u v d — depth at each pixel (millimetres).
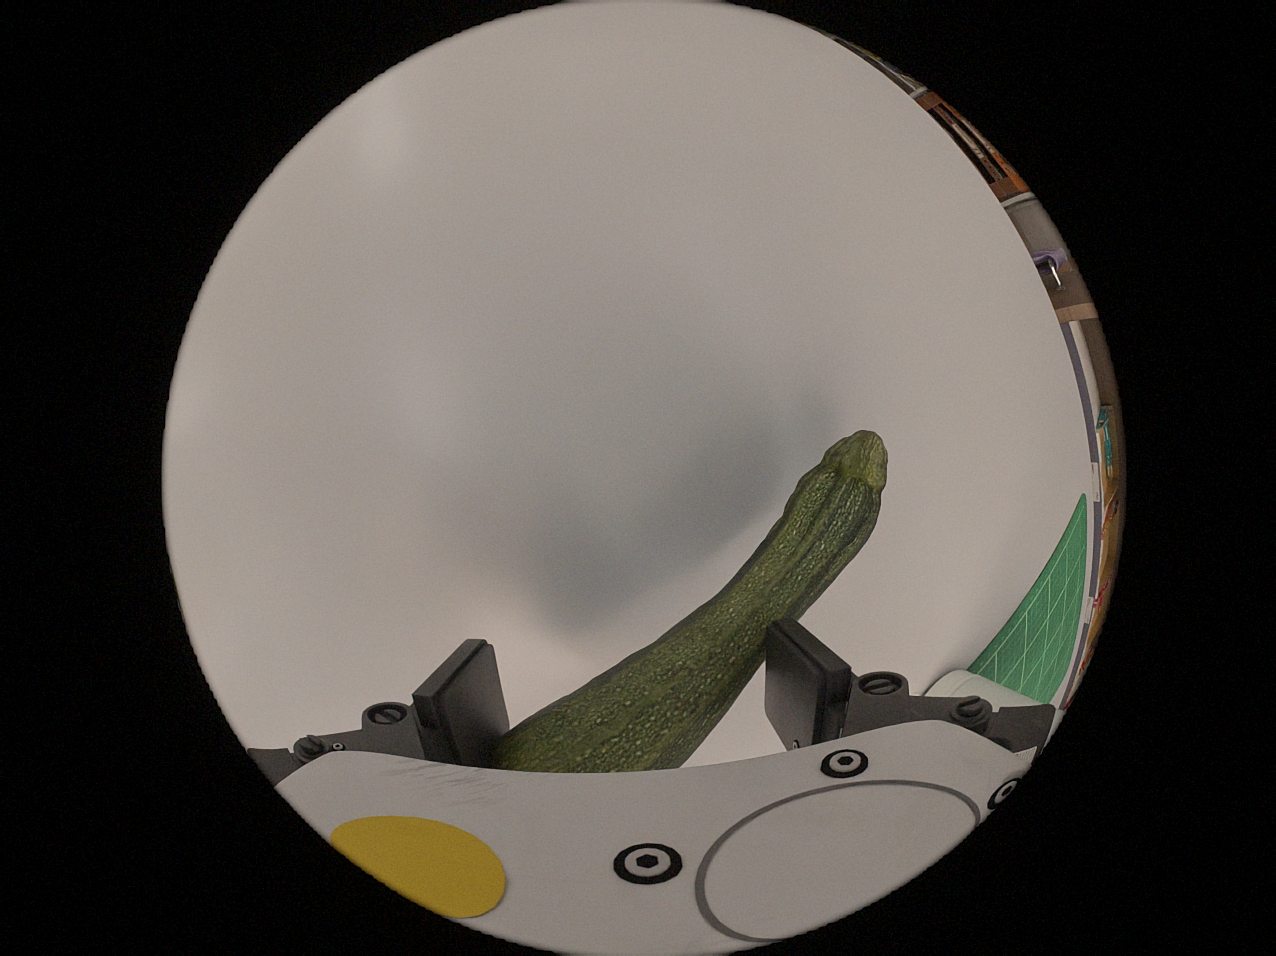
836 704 74
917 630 205
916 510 201
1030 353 223
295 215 144
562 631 175
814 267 189
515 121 164
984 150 844
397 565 164
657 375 179
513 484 171
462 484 168
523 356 170
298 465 154
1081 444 246
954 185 213
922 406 201
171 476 127
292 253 147
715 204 181
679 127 177
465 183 162
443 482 166
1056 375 233
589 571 176
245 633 146
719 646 109
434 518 166
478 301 166
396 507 163
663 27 173
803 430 189
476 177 163
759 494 186
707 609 121
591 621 177
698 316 181
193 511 136
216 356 138
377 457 161
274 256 144
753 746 190
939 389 203
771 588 121
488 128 162
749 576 127
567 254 172
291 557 154
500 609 171
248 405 147
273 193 134
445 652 167
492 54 156
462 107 158
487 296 167
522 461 171
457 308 165
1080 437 246
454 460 167
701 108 179
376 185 154
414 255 160
